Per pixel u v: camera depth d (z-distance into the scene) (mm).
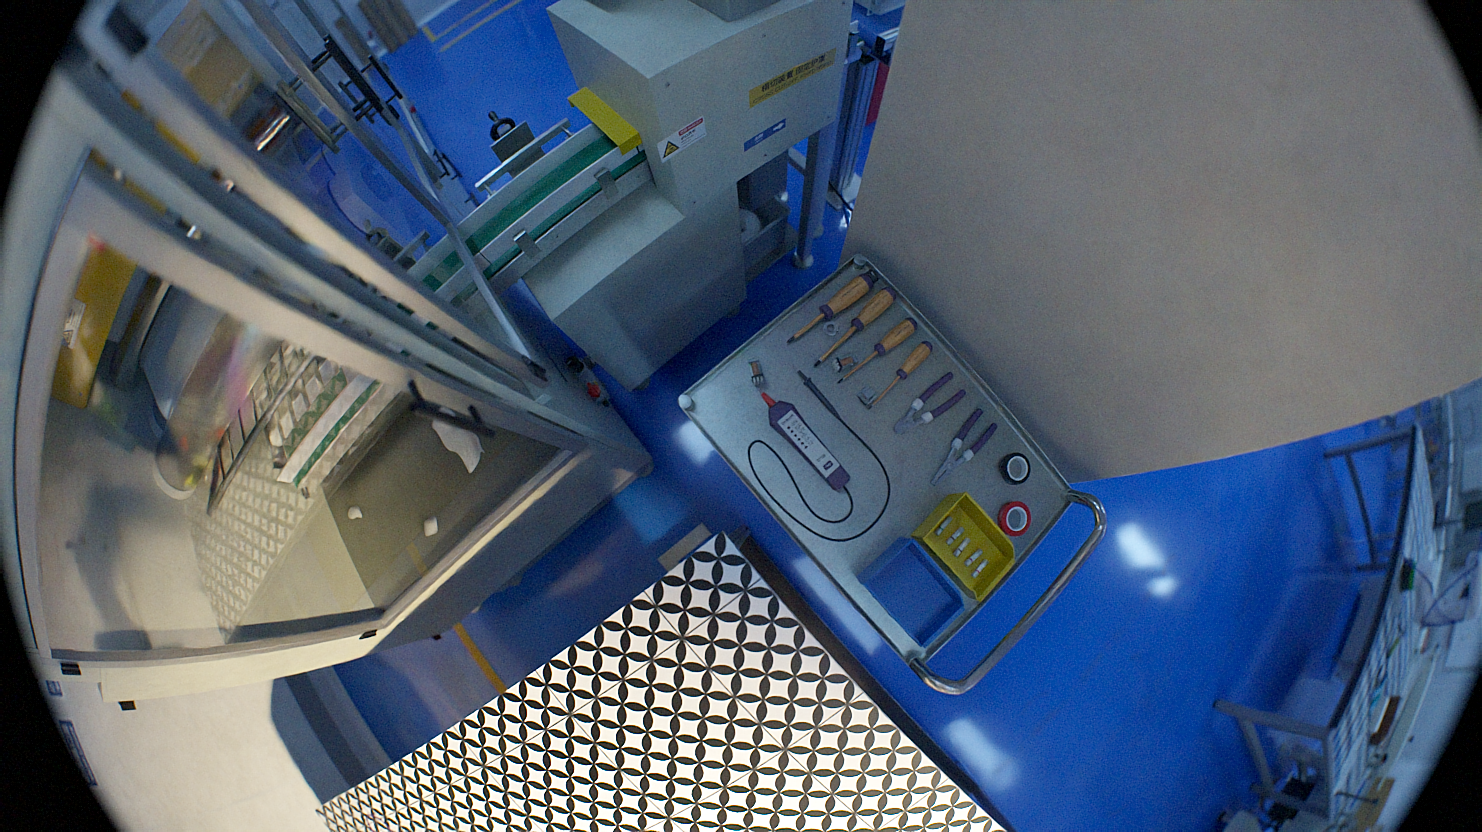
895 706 1214
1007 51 373
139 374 361
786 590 1314
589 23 679
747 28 656
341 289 302
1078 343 589
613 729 673
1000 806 1264
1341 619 1208
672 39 652
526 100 2108
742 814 628
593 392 1215
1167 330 429
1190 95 238
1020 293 634
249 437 525
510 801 623
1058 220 484
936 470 808
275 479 759
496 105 2116
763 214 1684
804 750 661
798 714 678
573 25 680
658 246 1045
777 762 656
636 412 1684
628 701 687
